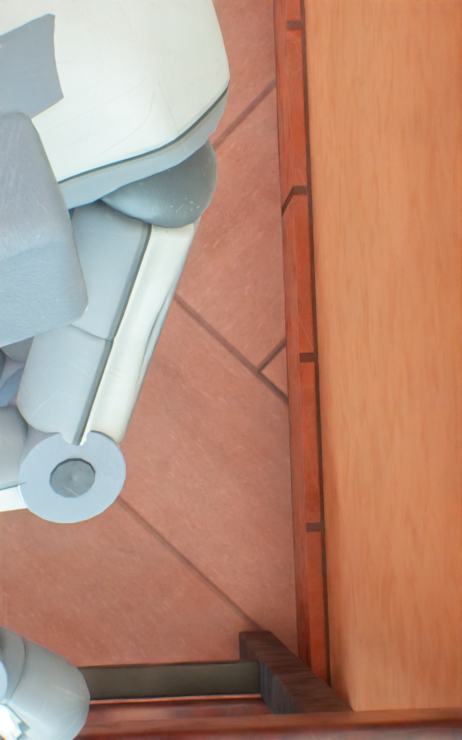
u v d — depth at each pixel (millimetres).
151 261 298
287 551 1313
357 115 979
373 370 948
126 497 1310
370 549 983
